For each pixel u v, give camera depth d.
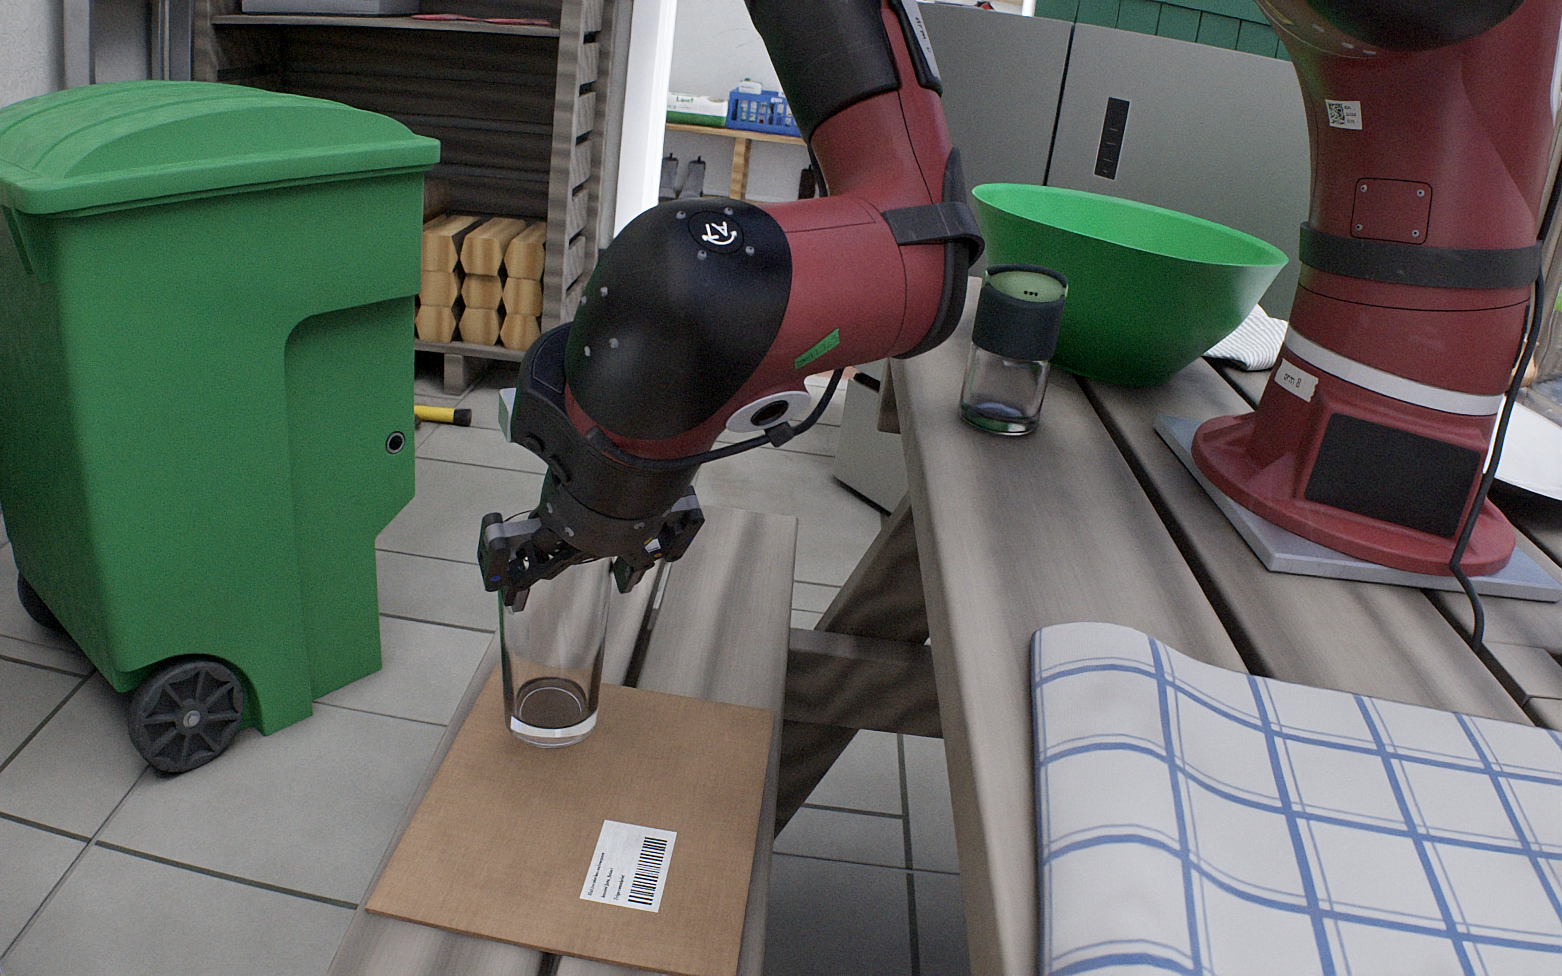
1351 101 0.517
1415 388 0.521
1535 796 0.360
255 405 1.212
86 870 1.114
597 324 0.470
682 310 0.443
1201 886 0.298
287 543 1.317
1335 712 0.406
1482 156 0.484
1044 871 0.308
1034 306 0.622
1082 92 1.654
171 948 1.044
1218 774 0.359
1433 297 0.504
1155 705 0.374
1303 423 0.570
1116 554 0.528
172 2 2.079
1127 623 0.466
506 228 2.574
